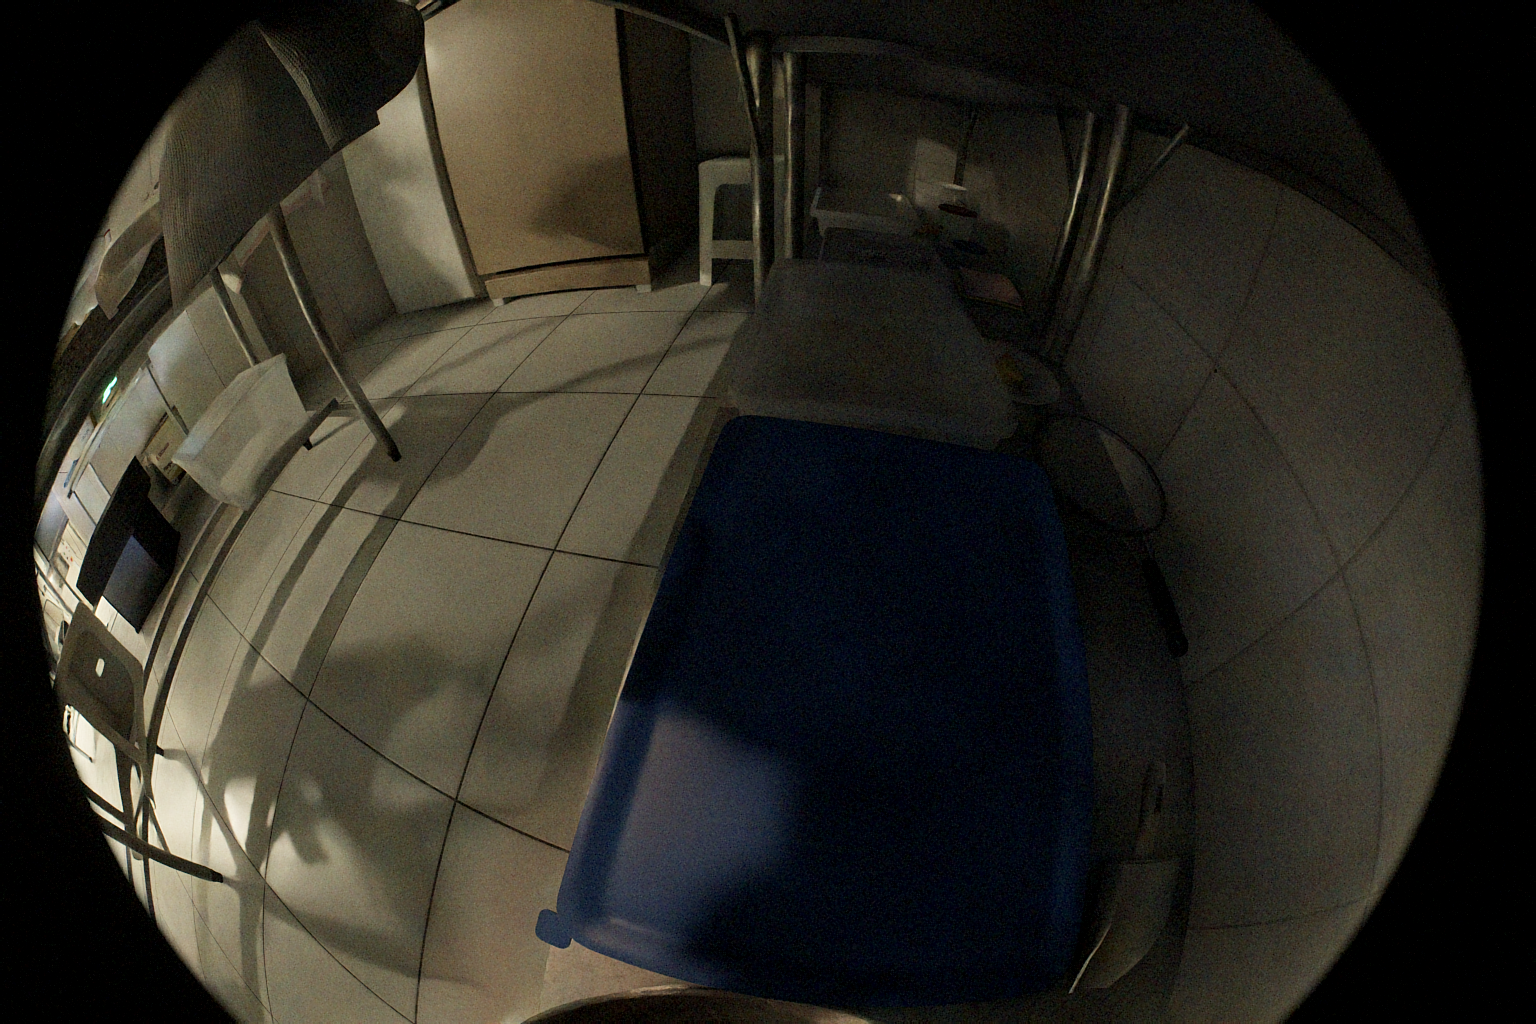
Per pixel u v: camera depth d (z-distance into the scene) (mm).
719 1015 197
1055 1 99
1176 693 335
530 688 573
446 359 1223
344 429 1037
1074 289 603
